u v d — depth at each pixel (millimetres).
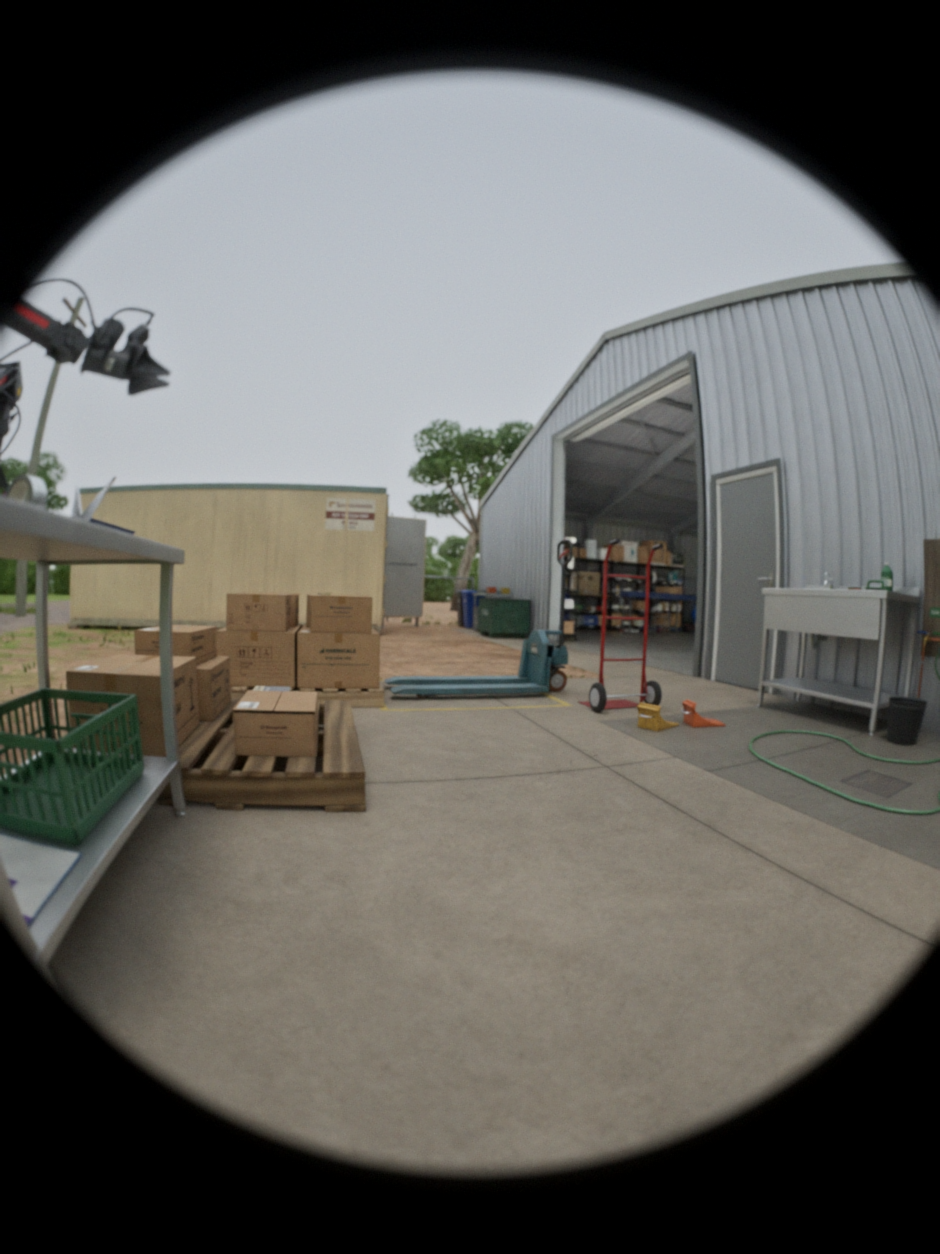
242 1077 456
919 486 2424
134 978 605
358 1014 679
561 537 8670
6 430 668
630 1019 668
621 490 11846
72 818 728
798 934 826
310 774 1563
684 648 8375
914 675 2551
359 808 1614
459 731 2760
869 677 2965
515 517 10425
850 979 605
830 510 3330
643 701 3707
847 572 3195
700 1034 591
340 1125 403
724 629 4642
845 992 573
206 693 2022
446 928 992
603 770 2139
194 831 1292
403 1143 384
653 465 10508
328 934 922
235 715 1634
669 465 10754
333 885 1134
